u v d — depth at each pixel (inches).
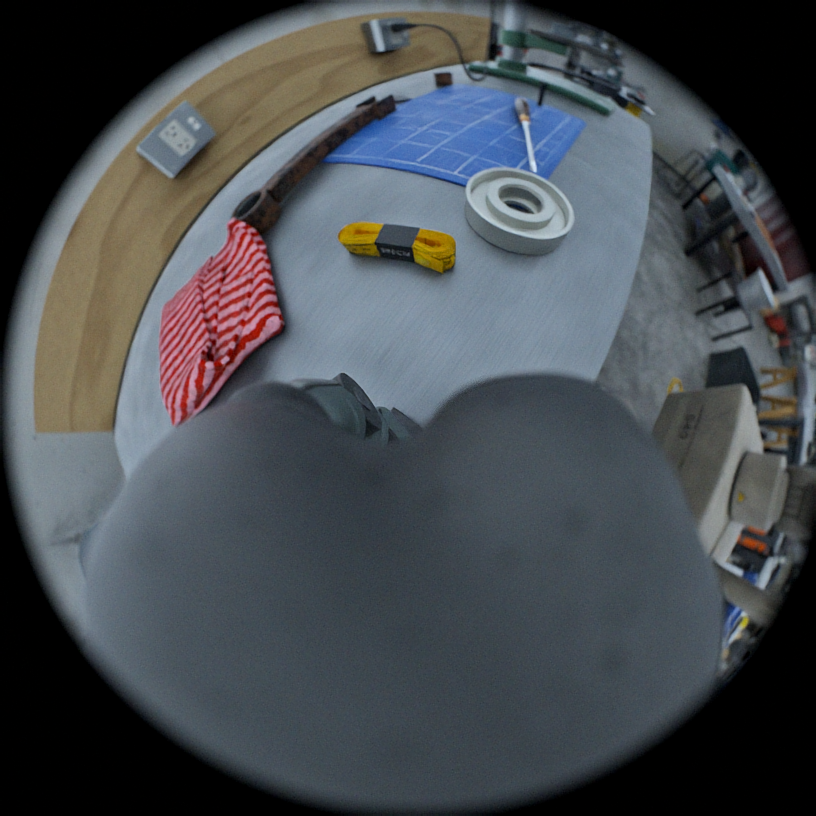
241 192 8.10
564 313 6.02
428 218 6.60
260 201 5.97
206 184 7.49
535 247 5.72
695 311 33.97
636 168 5.42
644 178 5.37
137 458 8.37
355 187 7.02
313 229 7.10
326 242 6.98
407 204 6.71
